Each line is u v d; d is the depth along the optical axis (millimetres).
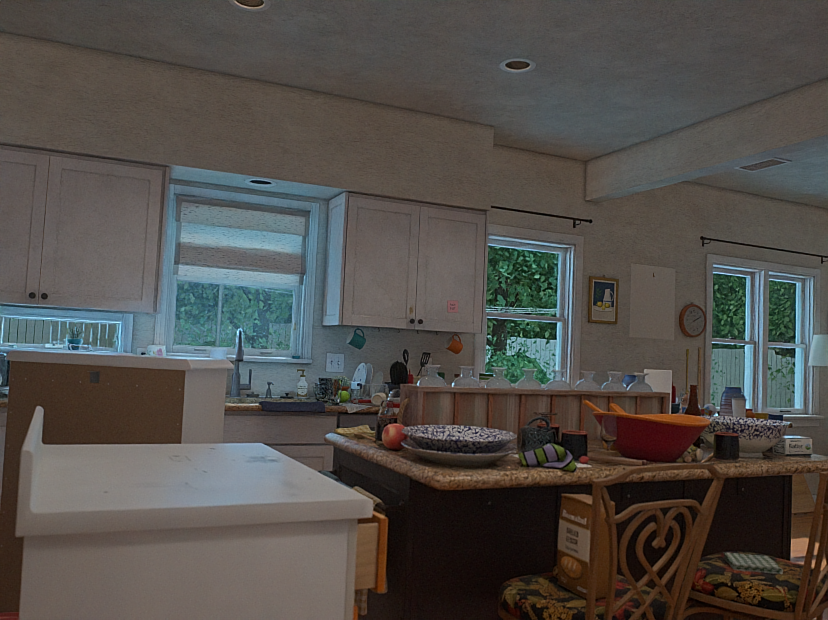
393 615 2074
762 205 6317
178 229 4233
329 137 4314
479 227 4742
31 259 3648
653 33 3323
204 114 4014
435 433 2242
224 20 3396
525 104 4345
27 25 3523
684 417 2399
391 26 3387
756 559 2199
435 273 4603
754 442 2389
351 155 4368
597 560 1645
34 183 3668
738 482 2564
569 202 5449
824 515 1916
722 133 4327
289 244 4505
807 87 3814
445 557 2079
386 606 2141
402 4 3166
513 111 4479
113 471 1637
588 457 2182
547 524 2227
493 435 2208
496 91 4156
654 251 5778
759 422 2606
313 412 3937
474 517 2122
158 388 2741
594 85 3991
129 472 1635
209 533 1349
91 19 3434
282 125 4197
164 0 3217
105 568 1268
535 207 5319
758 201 6298
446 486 1817
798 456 2524
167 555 1315
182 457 1894
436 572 2065
